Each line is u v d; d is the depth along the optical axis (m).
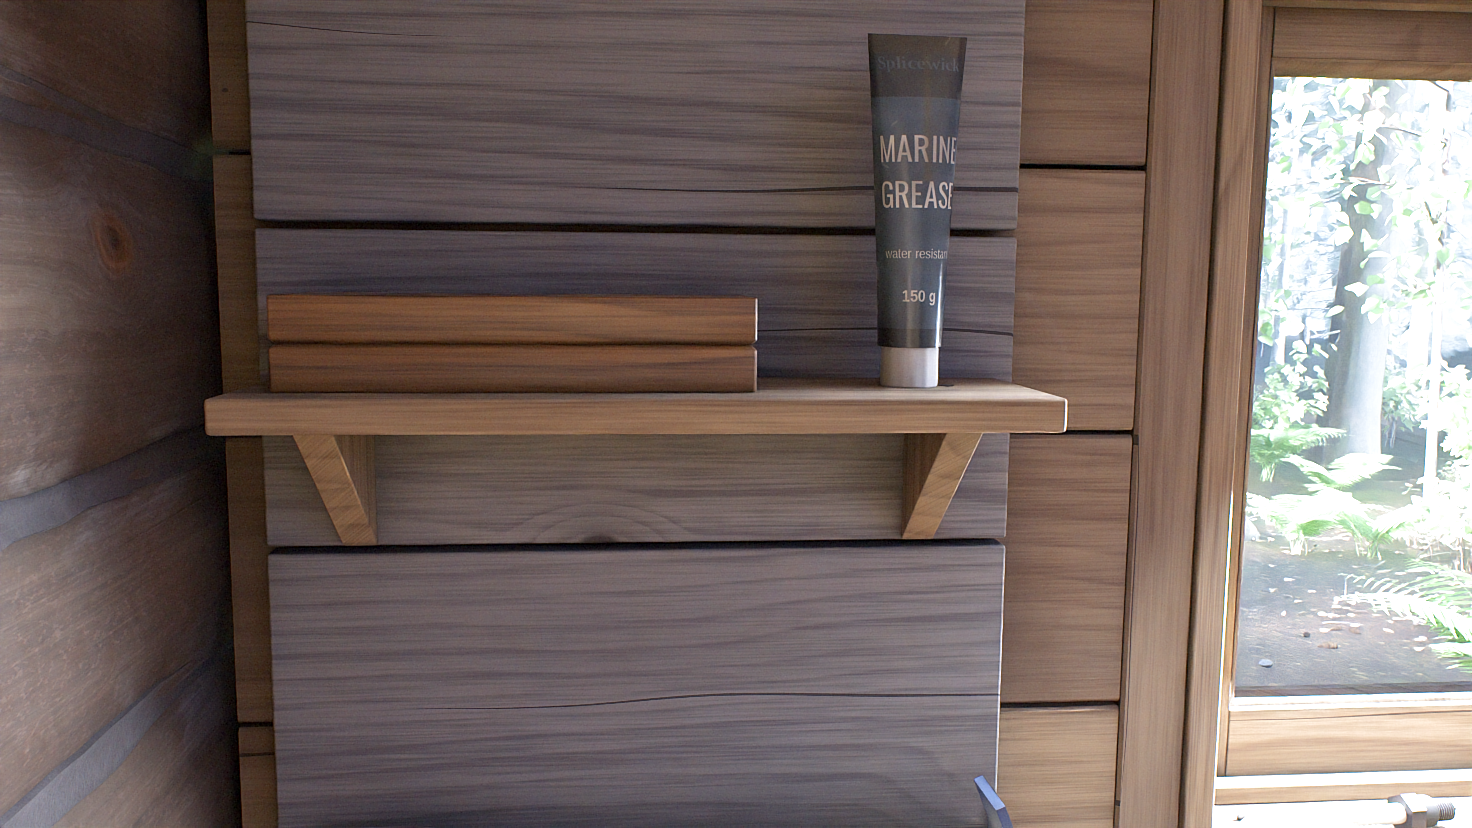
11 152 0.443
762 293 0.628
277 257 0.604
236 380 0.630
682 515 0.639
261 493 0.638
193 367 0.608
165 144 0.592
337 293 0.559
